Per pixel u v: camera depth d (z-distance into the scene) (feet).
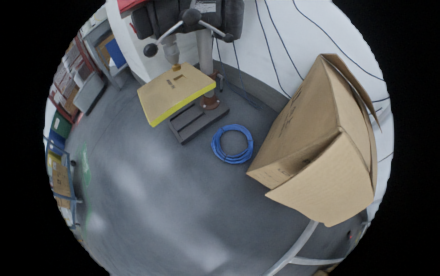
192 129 1.498
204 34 0.673
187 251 0.900
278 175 0.724
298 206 0.424
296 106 0.729
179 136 1.458
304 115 0.508
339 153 0.191
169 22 0.383
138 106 1.869
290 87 1.259
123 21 0.325
